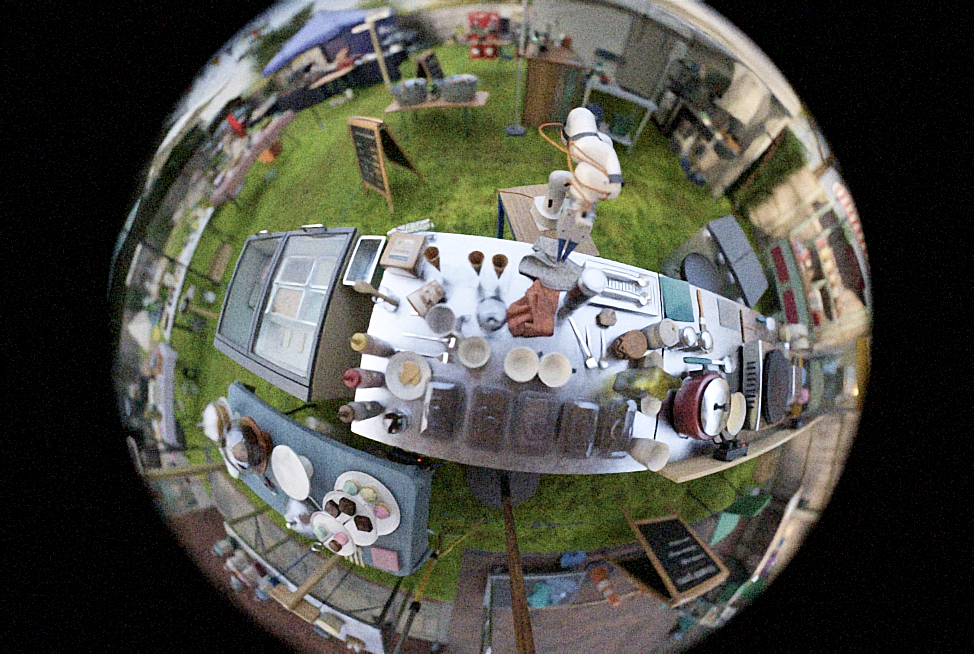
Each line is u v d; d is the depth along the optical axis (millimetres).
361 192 1889
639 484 1237
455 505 1230
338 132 2305
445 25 3164
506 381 639
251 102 3475
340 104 2711
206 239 2026
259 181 2207
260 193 2114
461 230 1712
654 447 501
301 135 2496
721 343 648
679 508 1126
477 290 704
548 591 864
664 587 427
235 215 2028
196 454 1065
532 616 882
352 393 857
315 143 2279
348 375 486
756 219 1715
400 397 611
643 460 470
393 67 2336
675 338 547
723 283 1035
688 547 610
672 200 1881
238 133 2317
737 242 962
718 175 1615
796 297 892
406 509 626
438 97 1678
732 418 537
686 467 471
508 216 972
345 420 471
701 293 702
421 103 1663
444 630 799
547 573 966
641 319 678
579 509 1199
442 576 1058
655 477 1239
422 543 683
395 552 559
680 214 1823
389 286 712
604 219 1741
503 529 1186
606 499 1217
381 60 1938
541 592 859
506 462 582
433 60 1541
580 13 1181
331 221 1817
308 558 974
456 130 2107
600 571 965
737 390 594
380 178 1493
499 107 2262
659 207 1821
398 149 1383
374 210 1820
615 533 1116
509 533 645
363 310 891
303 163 2152
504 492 1004
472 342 660
